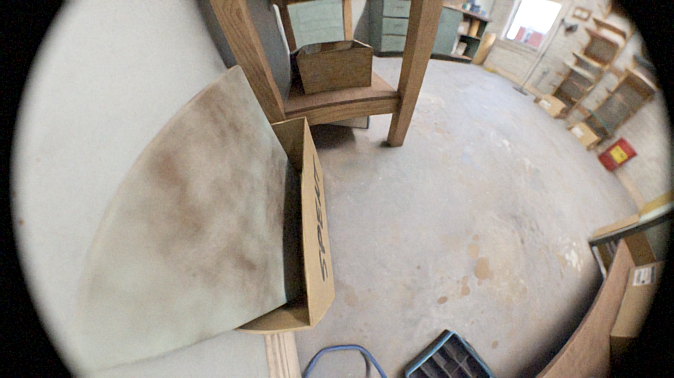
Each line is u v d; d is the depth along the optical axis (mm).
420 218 518
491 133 773
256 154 306
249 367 159
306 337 329
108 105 59
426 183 600
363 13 1612
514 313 264
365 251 473
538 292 270
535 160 617
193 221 128
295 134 483
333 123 863
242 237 213
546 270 300
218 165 185
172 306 73
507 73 1658
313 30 1688
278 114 461
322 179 640
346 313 368
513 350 194
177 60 147
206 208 152
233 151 224
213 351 120
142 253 65
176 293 82
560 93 917
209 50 222
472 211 505
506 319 263
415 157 685
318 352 302
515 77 1544
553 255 319
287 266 355
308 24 1594
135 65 79
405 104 514
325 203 586
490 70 1783
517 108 1015
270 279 260
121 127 79
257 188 293
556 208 425
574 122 838
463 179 593
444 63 1808
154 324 50
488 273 366
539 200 472
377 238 494
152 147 87
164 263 82
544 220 412
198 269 117
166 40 114
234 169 223
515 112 961
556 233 362
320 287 256
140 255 62
